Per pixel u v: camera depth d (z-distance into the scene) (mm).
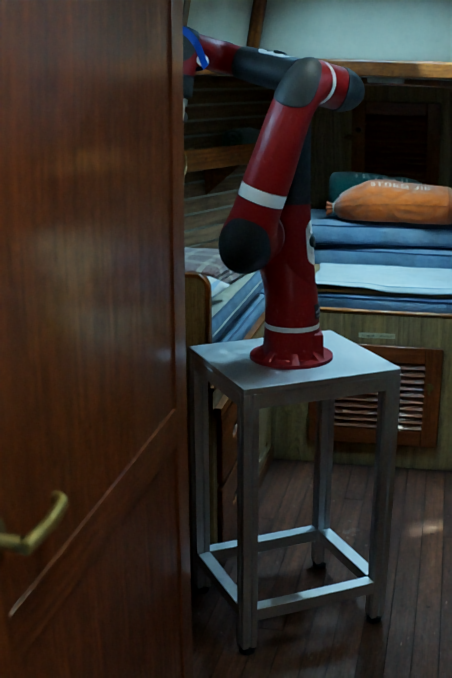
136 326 1258
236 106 3804
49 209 947
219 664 2322
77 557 1065
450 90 4116
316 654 2363
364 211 3716
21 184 876
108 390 1161
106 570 1182
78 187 1021
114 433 1191
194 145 3608
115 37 1097
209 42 2286
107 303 1139
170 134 1354
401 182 3759
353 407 3499
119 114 1134
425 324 3365
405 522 3095
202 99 3606
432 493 3310
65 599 1041
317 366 2317
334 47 3054
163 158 1332
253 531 2266
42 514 969
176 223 1406
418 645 2389
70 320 1024
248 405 2172
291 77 2003
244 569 2285
